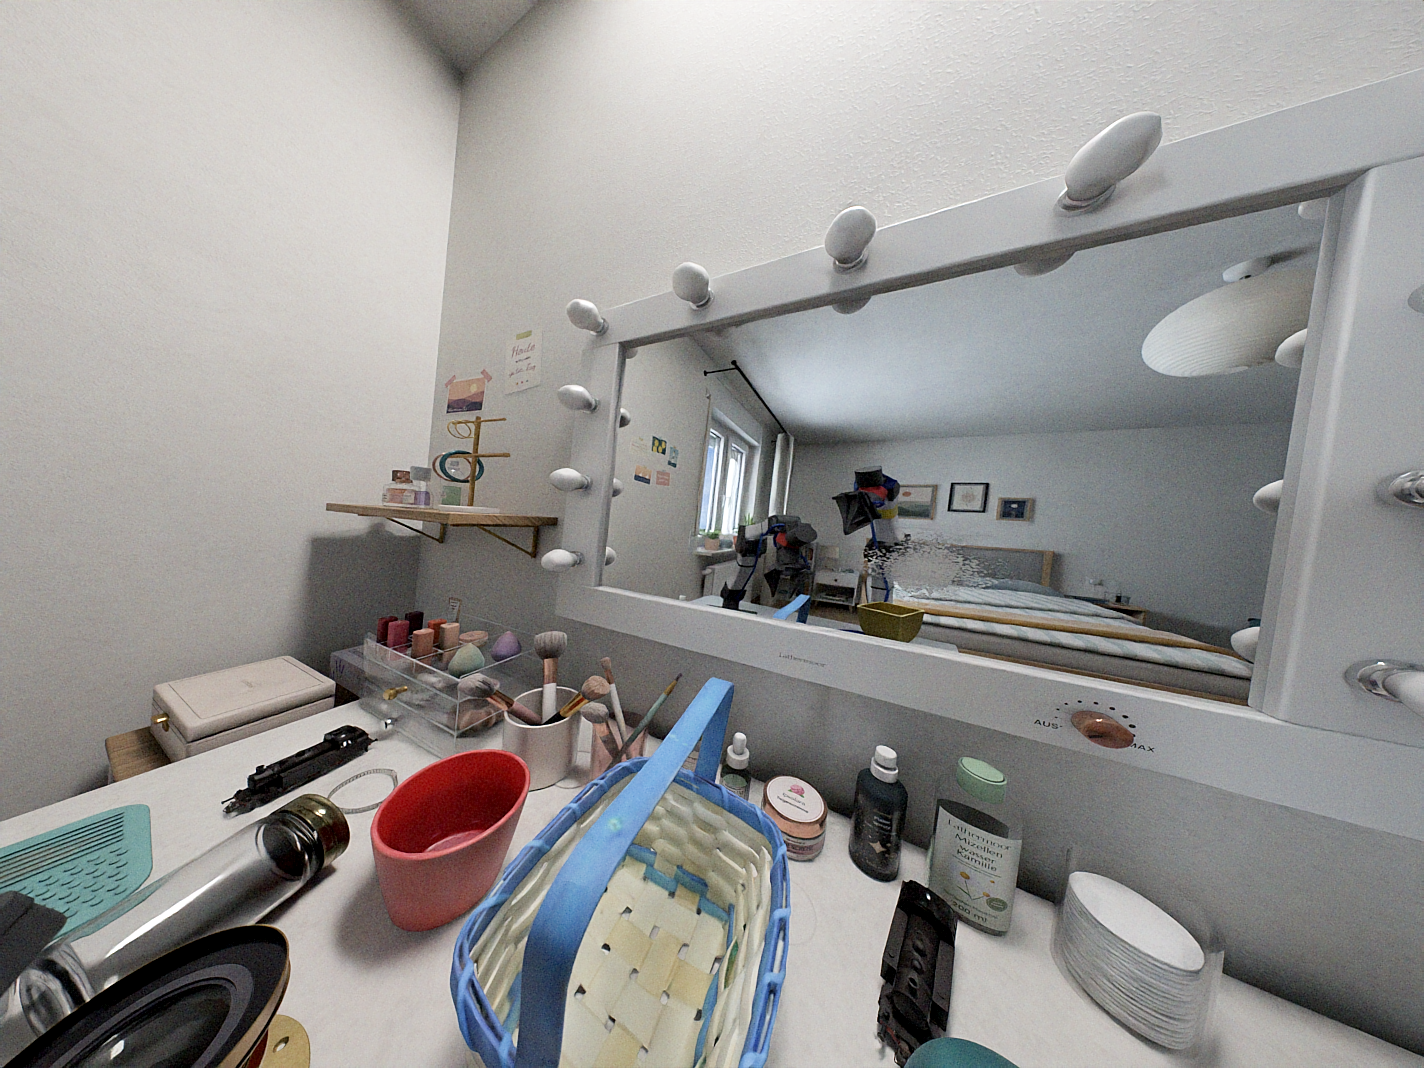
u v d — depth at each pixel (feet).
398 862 0.729
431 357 2.580
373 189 2.193
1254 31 0.866
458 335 2.488
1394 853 0.748
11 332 1.327
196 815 1.035
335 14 1.969
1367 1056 0.682
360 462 2.286
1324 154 0.728
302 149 1.917
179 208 1.609
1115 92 0.977
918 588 1.070
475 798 1.038
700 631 1.371
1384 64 0.780
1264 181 0.763
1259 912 0.827
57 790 1.506
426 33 2.342
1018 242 0.954
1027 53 1.068
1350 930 0.771
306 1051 0.604
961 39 1.147
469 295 2.437
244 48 1.716
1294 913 0.805
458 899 0.795
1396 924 0.745
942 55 1.171
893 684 1.063
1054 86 1.037
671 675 1.595
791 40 1.414
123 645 1.606
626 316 1.588
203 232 1.672
